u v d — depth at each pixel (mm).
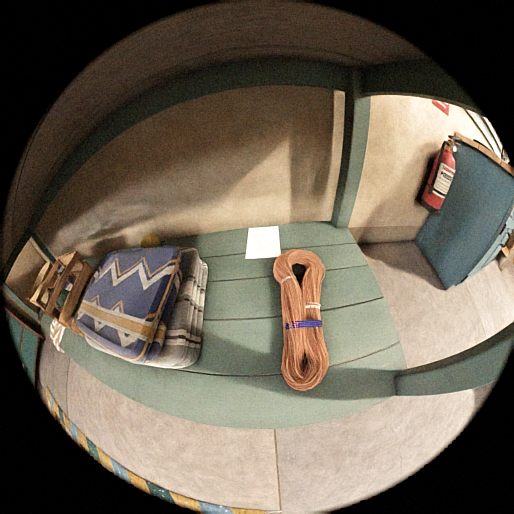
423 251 648
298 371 232
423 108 180
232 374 268
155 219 557
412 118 237
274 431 278
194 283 361
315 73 179
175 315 287
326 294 371
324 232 523
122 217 516
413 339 383
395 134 312
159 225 583
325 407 200
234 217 594
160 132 311
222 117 316
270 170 460
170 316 271
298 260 417
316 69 169
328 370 253
